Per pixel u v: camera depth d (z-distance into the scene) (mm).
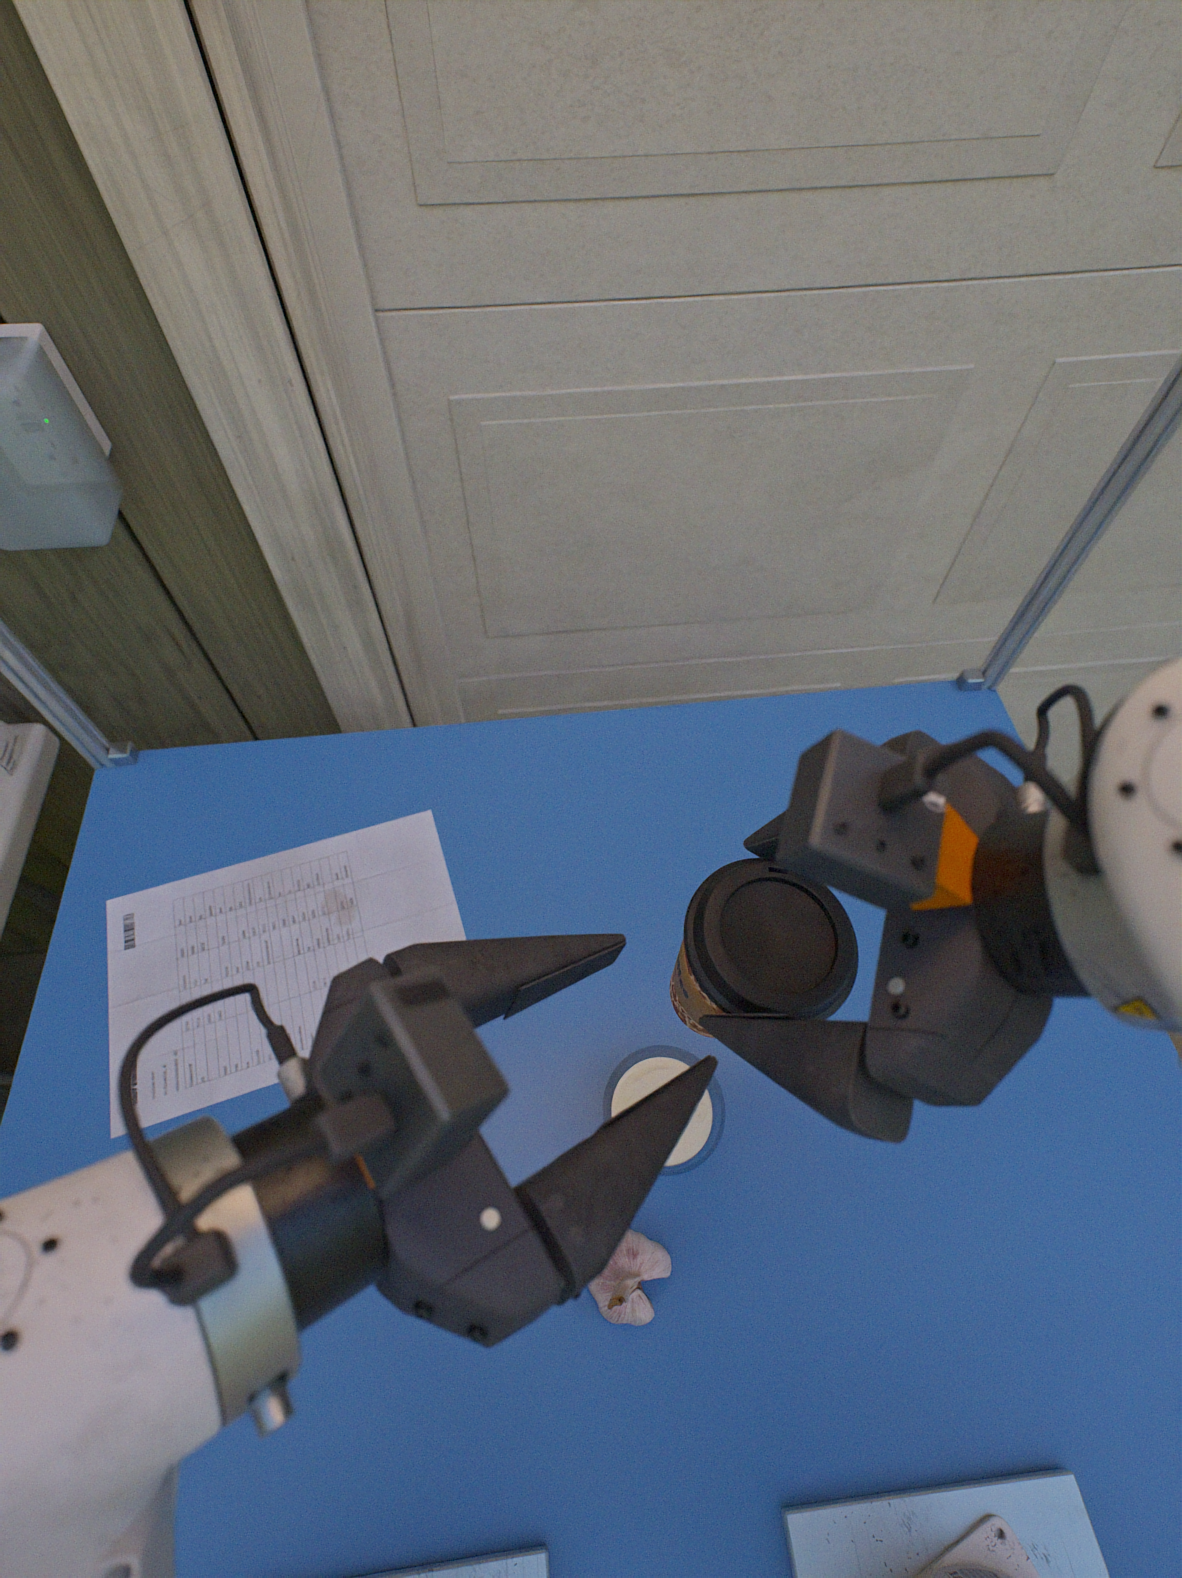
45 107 519
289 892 729
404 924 713
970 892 251
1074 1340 556
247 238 570
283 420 684
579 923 714
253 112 532
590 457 921
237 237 569
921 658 1297
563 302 784
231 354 635
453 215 710
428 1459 520
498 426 877
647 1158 284
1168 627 1298
